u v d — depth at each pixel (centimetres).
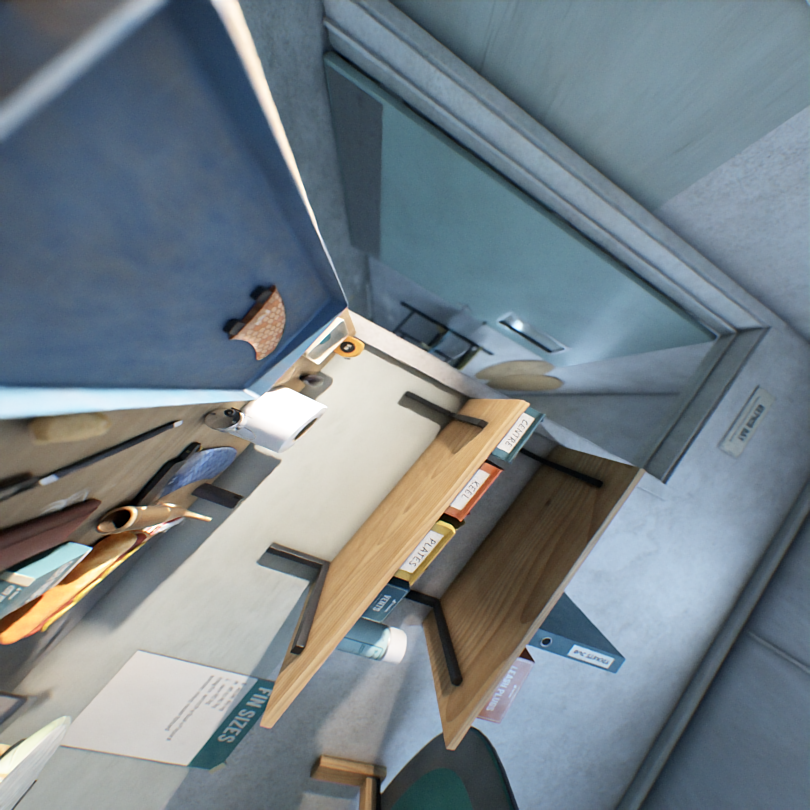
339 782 64.2
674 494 87.8
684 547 88.9
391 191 111.4
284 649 63.0
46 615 29.5
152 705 57.4
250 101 11.2
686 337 112.8
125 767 56.7
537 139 74.3
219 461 49.1
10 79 6.8
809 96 52.0
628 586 84.2
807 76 50.2
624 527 83.6
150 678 57.3
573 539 53.2
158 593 57.6
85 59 7.1
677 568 88.4
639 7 51.4
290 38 67.1
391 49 69.6
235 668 60.9
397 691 68.9
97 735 55.4
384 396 67.4
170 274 16.0
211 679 59.7
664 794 82.1
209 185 14.2
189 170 13.0
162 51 9.7
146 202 12.5
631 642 84.7
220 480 59.8
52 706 53.9
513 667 51.5
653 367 163.4
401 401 68.3
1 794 30.0
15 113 6.9
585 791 81.6
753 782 73.2
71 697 54.6
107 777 56.0
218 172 14.1
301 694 64.0
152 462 31.1
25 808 53.2
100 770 55.7
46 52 6.9
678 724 86.1
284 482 62.6
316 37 71.4
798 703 76.0
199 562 59.1
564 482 65.5
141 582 56.9
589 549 50.4
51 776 54.0
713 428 89.2
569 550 52.3
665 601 87.4
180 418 29.1
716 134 62.2
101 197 11.2
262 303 24.4
